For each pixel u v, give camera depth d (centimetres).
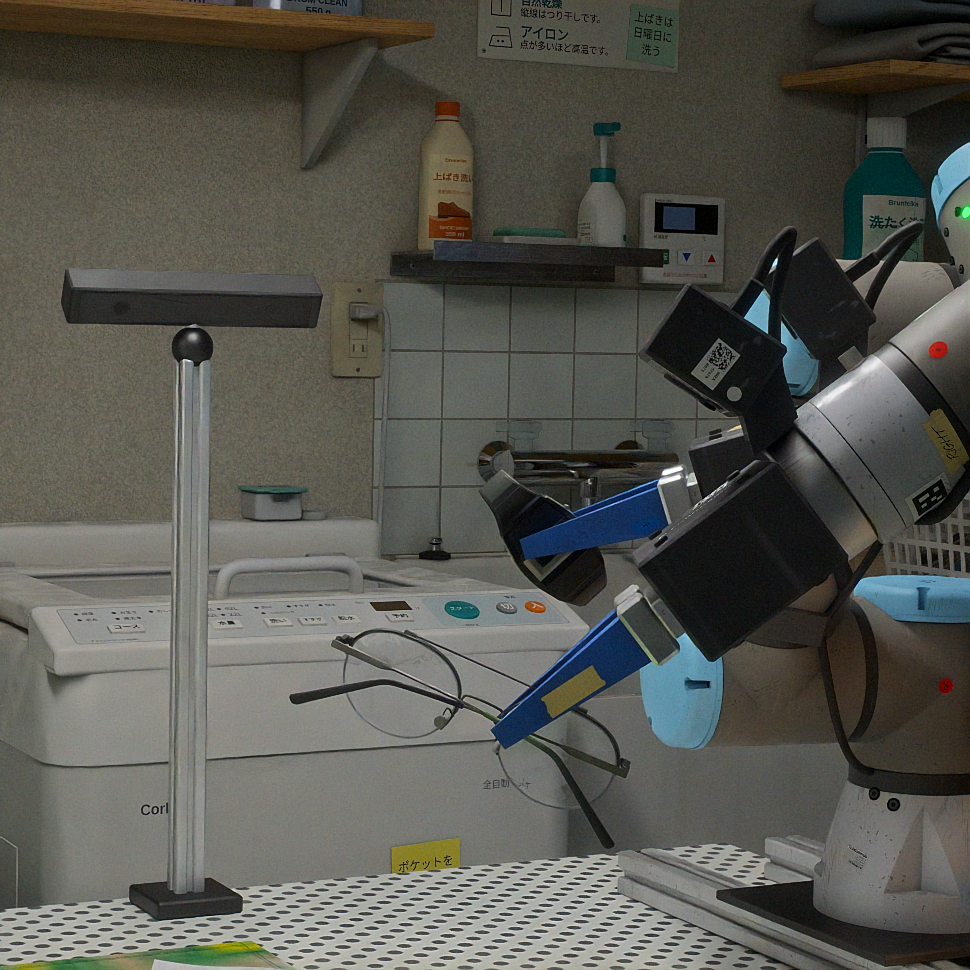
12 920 159.4
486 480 317.0
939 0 316.9
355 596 243.0
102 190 291.1
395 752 238.0
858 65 317.1
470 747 241.8
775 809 288.6
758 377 92.0
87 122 289.7
